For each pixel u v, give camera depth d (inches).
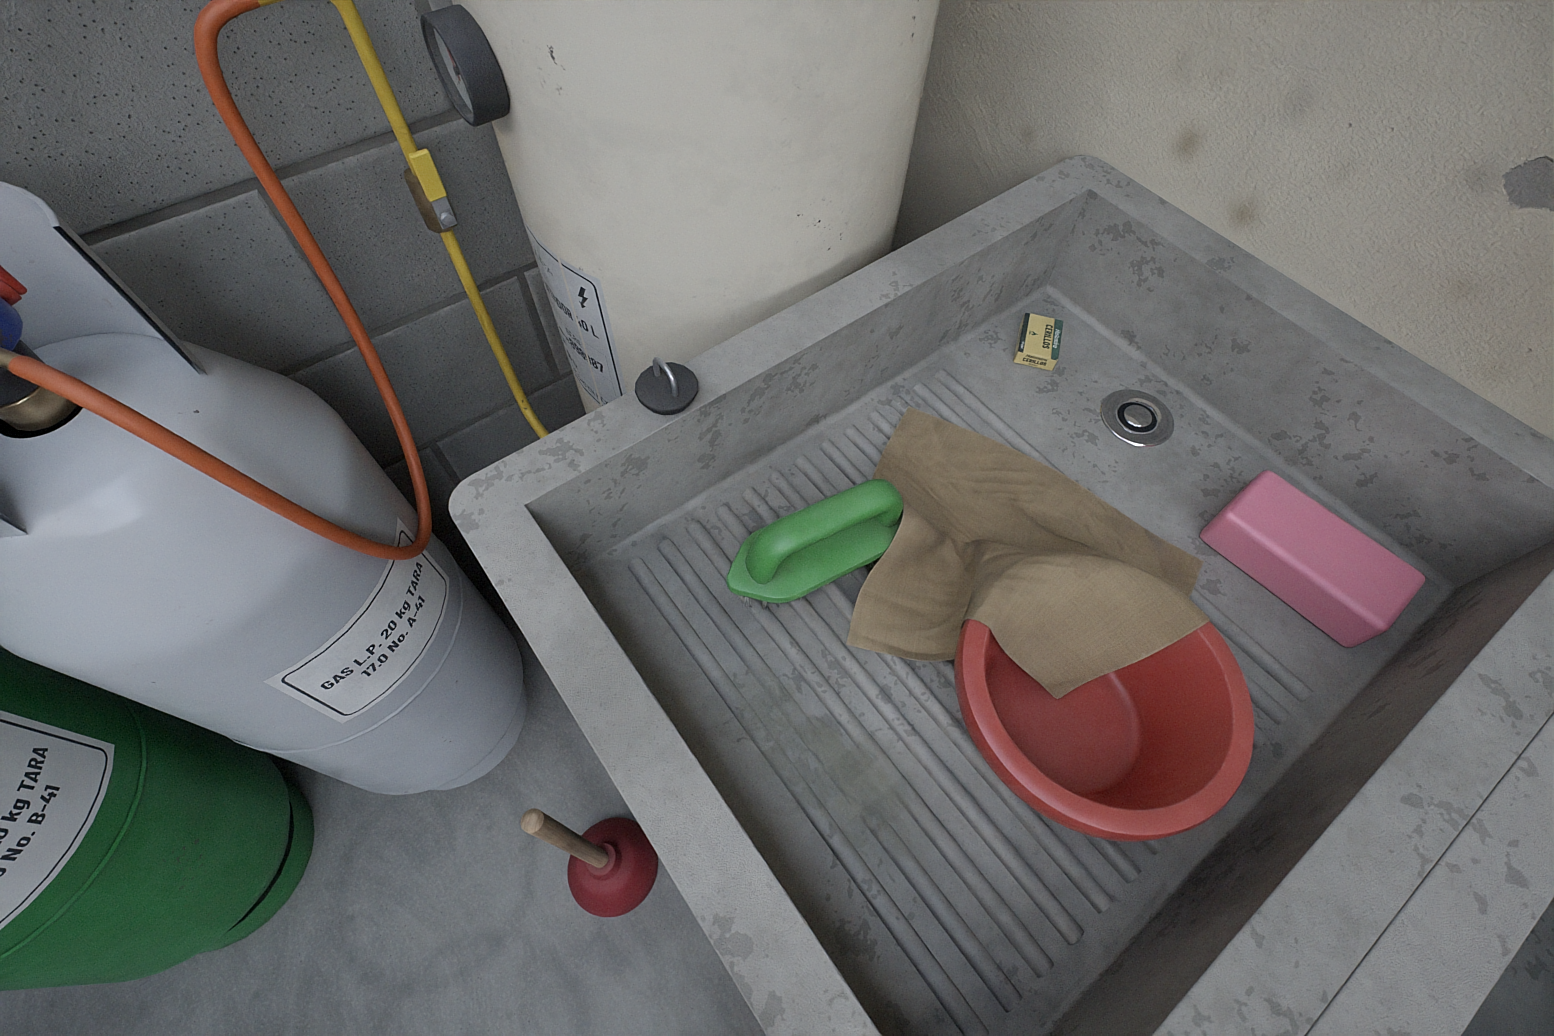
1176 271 24.00
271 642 25.52
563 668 15.87
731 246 21.26
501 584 16.87
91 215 25.33
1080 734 19.28
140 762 32.23
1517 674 16.33
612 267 22.51
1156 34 22.39
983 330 27.35
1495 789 15.08
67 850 28.75
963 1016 16.23
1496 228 18.48
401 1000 42.00
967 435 24.44
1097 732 19.32
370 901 44.47
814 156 19.66
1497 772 15.23
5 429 25.58
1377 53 18.58
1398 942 13.61
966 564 21.56
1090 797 17.98
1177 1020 12.90
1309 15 19.26
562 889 44.98
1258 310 22.52
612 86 17.48
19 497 20.58
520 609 16.56
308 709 29.67
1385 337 21.62
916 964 16.79
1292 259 22.53
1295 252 22.37
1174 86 22.72
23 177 23.66
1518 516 19.88
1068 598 18.41
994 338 27.16
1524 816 14.80
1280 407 23.55
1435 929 13.74
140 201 25.86
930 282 22.74
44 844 27.83
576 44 16.90
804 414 23.74
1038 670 19.23
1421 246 19.85
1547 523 19.44
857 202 22.10
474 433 43.34
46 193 24.25
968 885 17.68
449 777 42.46
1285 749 19.63
